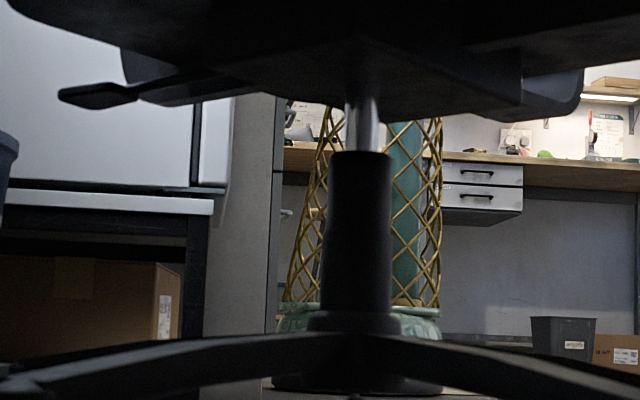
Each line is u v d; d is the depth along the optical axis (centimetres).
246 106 168.8
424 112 88.8
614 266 463.3
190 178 116.5
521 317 454.7
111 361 58.8
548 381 58.1
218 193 116.4
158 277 123.1
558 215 463.1
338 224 77.0
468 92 81.2
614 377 81.6
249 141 168.1
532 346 453.6
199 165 116.9
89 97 89.1
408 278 231.4
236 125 168.2
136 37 86.2
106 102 90.9
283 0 72.2
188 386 61.9
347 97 79.9
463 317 451.5
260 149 168.2
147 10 78.8
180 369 60.8
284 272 444.2
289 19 71.5
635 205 462.3
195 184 117.5
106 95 88.6
